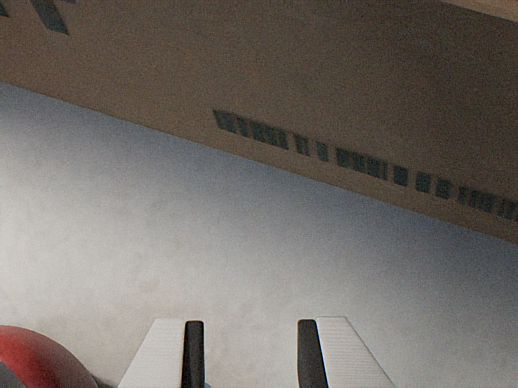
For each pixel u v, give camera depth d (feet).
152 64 0.854
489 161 0.776
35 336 0.879
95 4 0.789
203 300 0.954
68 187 1.005
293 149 0.908
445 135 0.764
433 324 0.910
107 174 1.000
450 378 0.897
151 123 0.986
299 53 0.734
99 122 1.014
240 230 0.963
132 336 0.959
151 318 0.959
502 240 0.916
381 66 0.704
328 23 0.678
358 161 0.870
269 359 0.930
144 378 0.401
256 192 0.968
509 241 0.910
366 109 0.776
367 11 0.645
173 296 0.960
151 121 0.981
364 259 0.935
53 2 0.815
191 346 0.430
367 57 0.700
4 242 1.004
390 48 0.677
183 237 0.972
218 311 0.949
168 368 0.408
